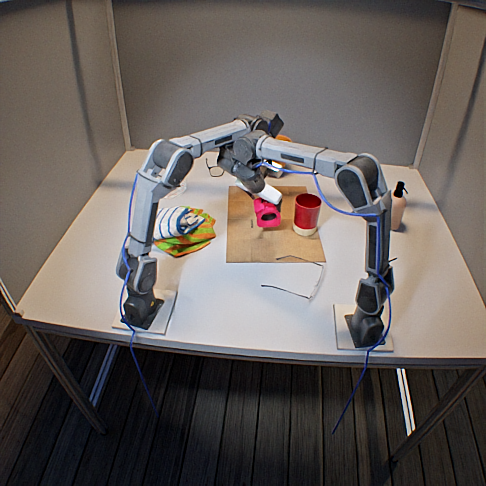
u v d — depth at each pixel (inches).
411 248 44.98
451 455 53.84
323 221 49.00
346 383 65.96
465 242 43.34
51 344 40.61
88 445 55.17
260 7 48.30
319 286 39.88
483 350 32.84
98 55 49.39
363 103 55.91
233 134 34.73
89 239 45.34
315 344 34.06
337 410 61.74
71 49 42.01
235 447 56.54
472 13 40.04
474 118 41.50
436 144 53.44
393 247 45.09
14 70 32.15
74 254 43.09
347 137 59.94
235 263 42.51
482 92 39.24
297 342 34.24
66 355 68.88
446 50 48.10
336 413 61.29
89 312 36.32
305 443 57.09
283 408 62.21
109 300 37.70
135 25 51.08
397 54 50.27
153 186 29.39
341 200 53.03
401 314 36.78
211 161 61.45
